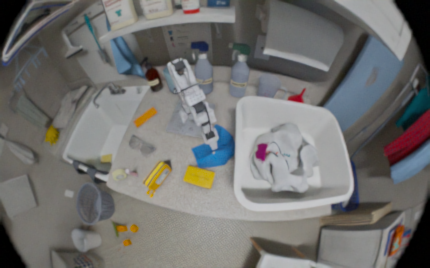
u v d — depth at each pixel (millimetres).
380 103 419
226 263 875
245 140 495
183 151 486
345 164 288
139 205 1169
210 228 1066
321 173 396
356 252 307
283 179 337
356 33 225
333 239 632
